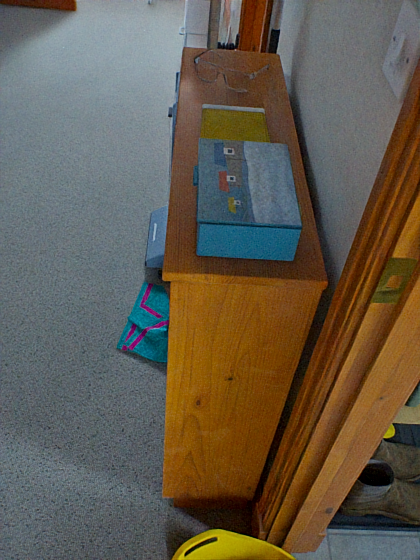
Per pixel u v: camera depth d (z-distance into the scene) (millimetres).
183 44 3524
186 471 1270
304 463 1015
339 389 835
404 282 663
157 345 1790
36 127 2681
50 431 1555
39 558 1320
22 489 1433
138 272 2032
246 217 774
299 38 1250
